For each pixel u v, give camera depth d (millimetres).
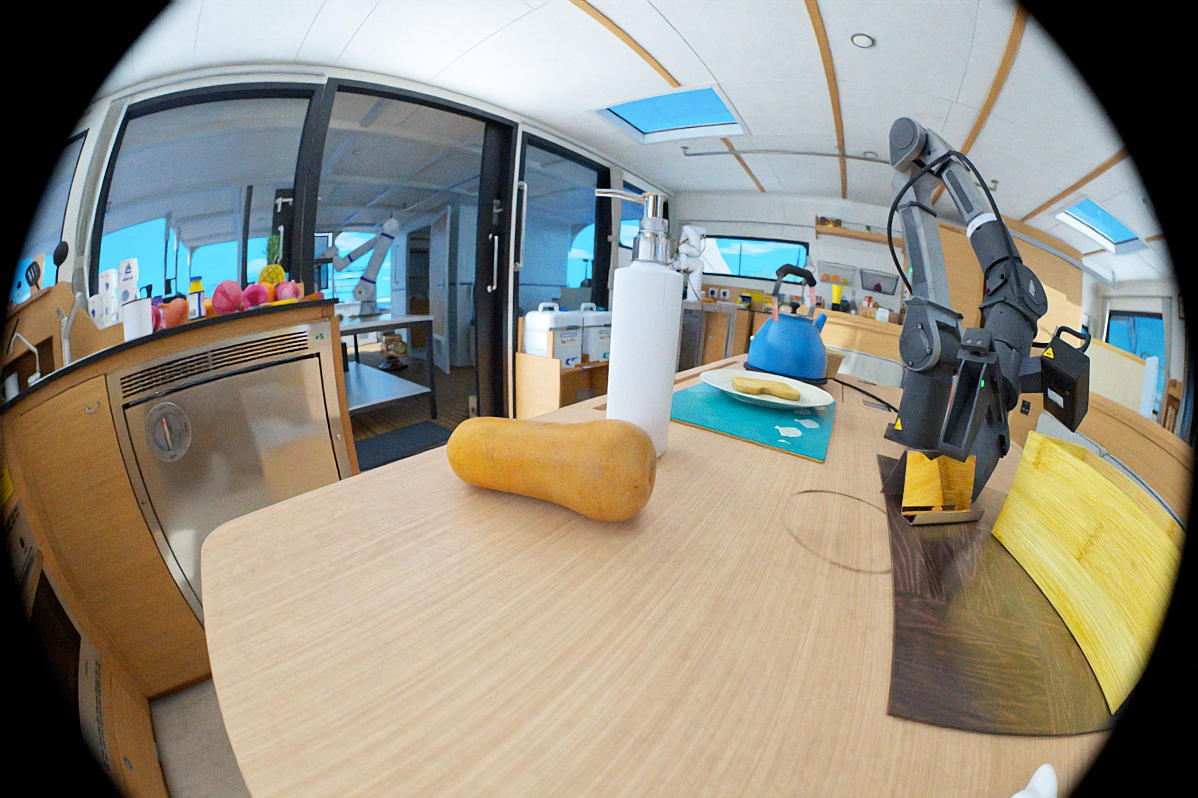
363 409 2090
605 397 462
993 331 191
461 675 108
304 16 362
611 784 74
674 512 222
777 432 356
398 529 185
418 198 3297
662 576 167
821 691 98
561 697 104
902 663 96
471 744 82
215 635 83
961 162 206
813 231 2527
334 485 218
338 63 741
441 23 700
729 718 94
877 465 295
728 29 734
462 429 219
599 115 1633
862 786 56
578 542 190
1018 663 64
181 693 344
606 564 175
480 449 208
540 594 152
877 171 1531
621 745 87
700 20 715
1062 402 121
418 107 1388
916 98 673
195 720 308
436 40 803
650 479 204
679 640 130
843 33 530
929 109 689
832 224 2341
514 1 644
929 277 298
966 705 63
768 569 170
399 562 160
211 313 525
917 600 127
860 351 1288
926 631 108
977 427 176
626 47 959
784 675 108
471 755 79
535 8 701
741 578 164
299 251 1040
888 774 55
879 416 470
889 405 528
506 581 158
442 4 588
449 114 1547
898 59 511
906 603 128
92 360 189
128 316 267
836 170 1760
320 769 56
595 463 181
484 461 207
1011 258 156
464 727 88
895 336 1172
